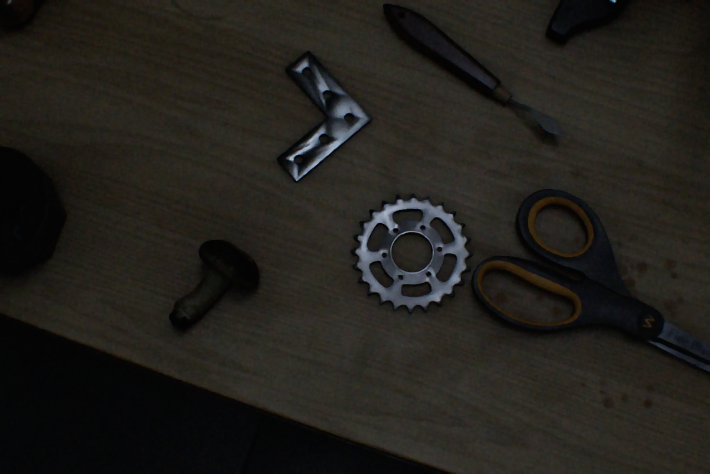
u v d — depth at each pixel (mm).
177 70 748
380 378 708
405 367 709
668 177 730
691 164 732
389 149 736
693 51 747
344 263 722
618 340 711
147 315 718
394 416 704
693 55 746
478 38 750
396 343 712
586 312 699
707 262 719
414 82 744
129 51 751
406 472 1418
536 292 717
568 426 701
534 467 696
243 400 707
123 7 758
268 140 738
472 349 711
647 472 694
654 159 733
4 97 747
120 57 751
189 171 735
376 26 752
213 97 744
